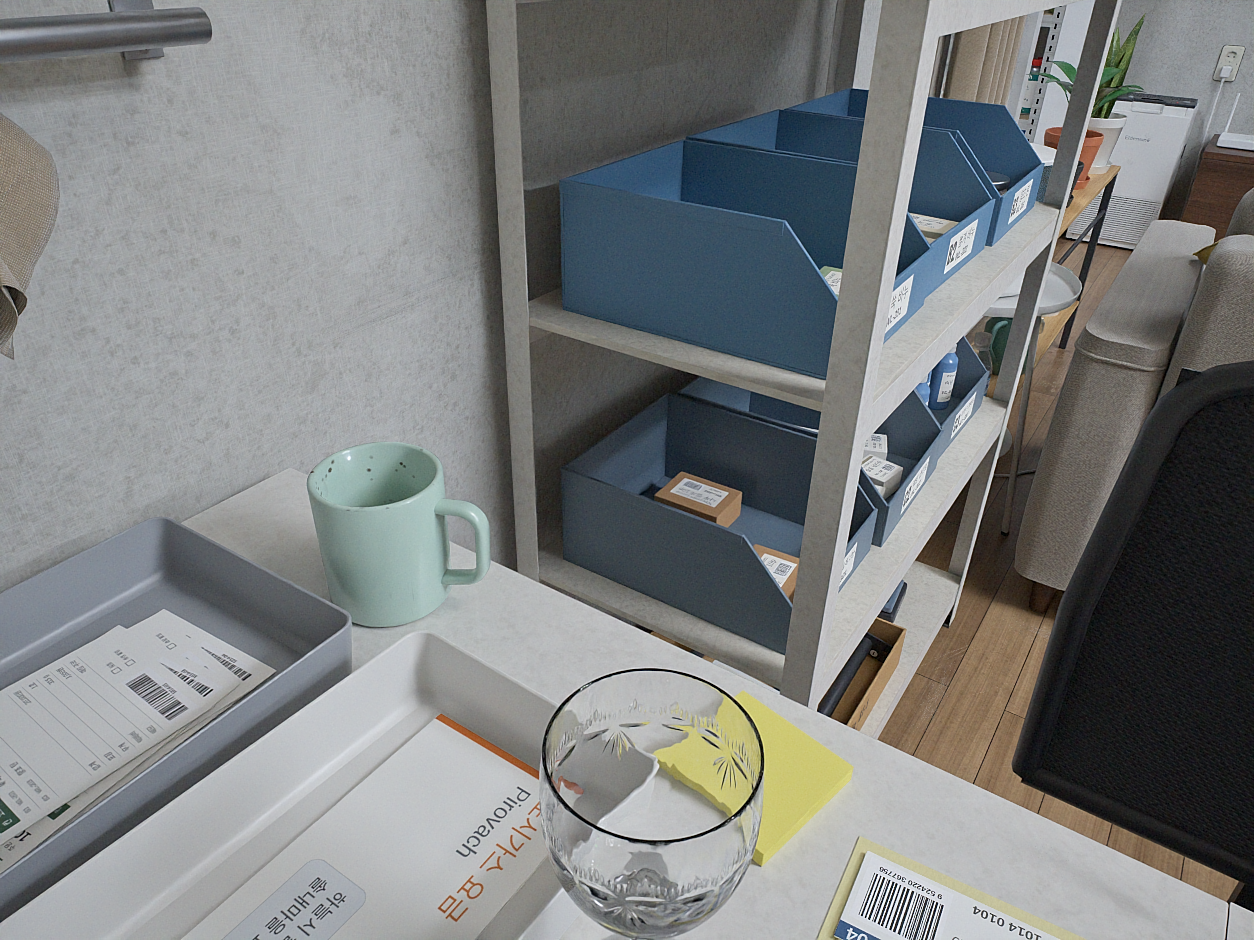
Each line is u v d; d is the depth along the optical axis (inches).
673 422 47.06
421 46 29.50
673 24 40.97
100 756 18.52
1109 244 146.77
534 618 23.08
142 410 25.28
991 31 72.11
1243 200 54.47
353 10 26.98
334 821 17.54
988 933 15.98
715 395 50.67
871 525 42.45
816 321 30.15
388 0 27.90
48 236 20.68
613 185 36.18
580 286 34.96
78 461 24.20
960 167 42.91
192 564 23.59
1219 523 23.22
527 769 18.71
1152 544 24.33
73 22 18.76
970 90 72.75
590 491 39.67
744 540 35.96
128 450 25.30
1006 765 55.63
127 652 21.13
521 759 19.10
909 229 36.10
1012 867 17.25
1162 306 60.36
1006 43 76.15
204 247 25.33
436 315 33.93
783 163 37.75
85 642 21.85
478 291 35.49
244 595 22.67
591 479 39.27
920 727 58.13
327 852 16.96
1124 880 17.06
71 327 22.98
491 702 19.46
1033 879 17.04
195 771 17.66
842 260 38.18
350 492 23.44
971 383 56.98
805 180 37.55
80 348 23.33
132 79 22.38
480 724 19.82
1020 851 17.55
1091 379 56.98
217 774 16.61
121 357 24.31
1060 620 25.83
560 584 41.30
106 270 23.27
